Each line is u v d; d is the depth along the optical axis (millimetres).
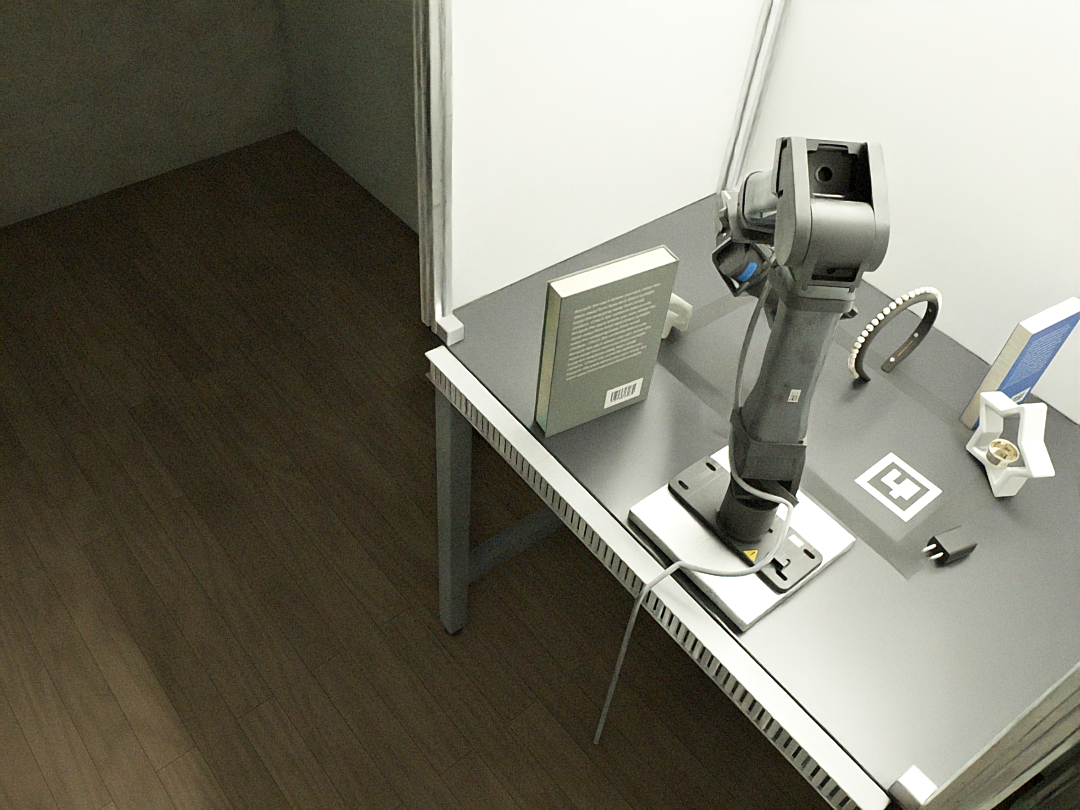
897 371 1276
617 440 1155
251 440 2229
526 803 1679
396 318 2565
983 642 988
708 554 1024
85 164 2785
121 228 2765
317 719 1762
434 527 2088
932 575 1044
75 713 1738
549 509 1871
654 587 1014
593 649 1903
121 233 2748
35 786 1641
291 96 3118
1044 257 1167
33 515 2039
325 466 2188
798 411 917
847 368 1274
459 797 1679
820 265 812
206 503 2092
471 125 1105
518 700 1816
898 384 1258
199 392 2326
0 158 2607
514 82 1105
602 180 1336
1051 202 1129
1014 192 1162
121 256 2674
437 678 1837
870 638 983
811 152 837
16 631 1845
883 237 792
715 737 1789
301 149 3123
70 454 2163
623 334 1081
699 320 1323
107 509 2063
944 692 945
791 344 867
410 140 2613
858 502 1111
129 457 2169
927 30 1163
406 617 1926
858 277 814
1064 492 1143
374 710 1782
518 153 1188
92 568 1957
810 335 860
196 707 1763
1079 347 1180
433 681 1832
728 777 1736
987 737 913
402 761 1718
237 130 3061
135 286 2588
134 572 1957
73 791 1640
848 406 1223
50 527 2021
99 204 2840
